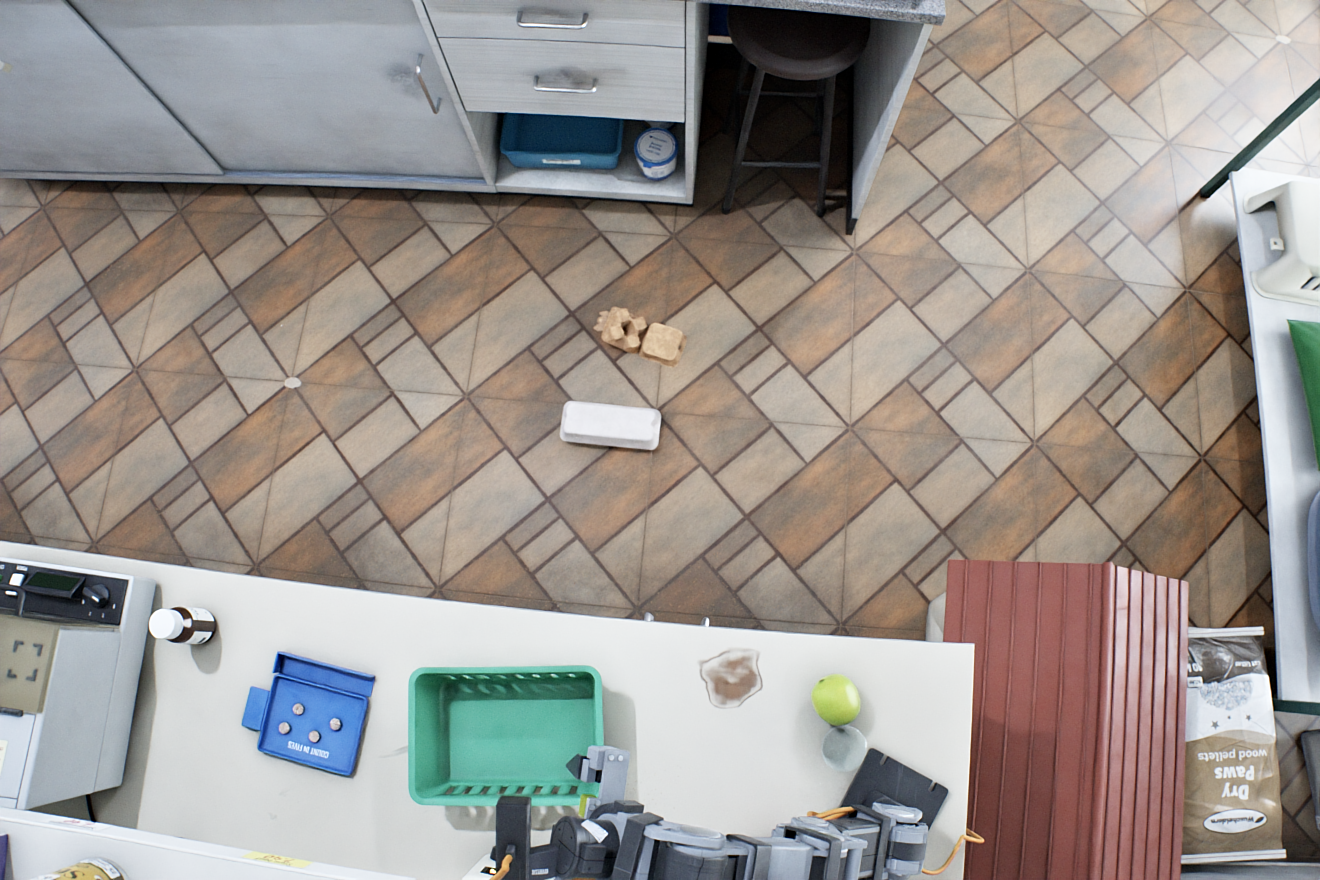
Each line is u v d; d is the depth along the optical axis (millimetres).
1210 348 2269
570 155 2149
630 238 2338
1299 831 1924
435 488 2152
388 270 2312
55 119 1980
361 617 1191
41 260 2325
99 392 2215
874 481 2164
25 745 942
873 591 2091
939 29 2544
